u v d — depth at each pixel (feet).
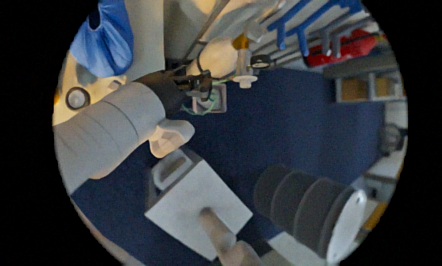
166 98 0.671
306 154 6.719
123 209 3.446
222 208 2.448
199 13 2.059
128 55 1.168
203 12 2.045
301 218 3.645
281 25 1.845
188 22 2.262
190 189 2.187
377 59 5.008
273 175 5.137
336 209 3.146
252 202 5.348
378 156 12.391
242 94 4.995
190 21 2.240
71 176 0.308
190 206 2.192
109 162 0.447
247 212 2.695
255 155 5.334
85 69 1.132
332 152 7.856
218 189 2.403
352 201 3.405
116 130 0.466
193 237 2.221
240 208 2.618
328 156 7.667
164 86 0.680
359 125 9.598
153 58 1.401
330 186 3.801
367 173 10.218
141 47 1.344
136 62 1.332
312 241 3.296
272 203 4.519
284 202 4.220
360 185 10.365
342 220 3.206
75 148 0.348
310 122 6.775
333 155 7.927
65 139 0.339
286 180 4.667
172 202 2.066
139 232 3.616
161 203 1.995
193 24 2.334
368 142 10.677
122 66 1.186
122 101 0.519
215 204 2.385
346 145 8.678
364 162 10.449
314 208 3.507
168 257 3.971
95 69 1.052
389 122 12.378
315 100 6.918
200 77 0.943
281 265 4.359
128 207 3.504
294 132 6.268
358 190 3.363
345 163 8.736
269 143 5.627
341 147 8.356
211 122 4.509
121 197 3.431
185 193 2.153
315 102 6.922
